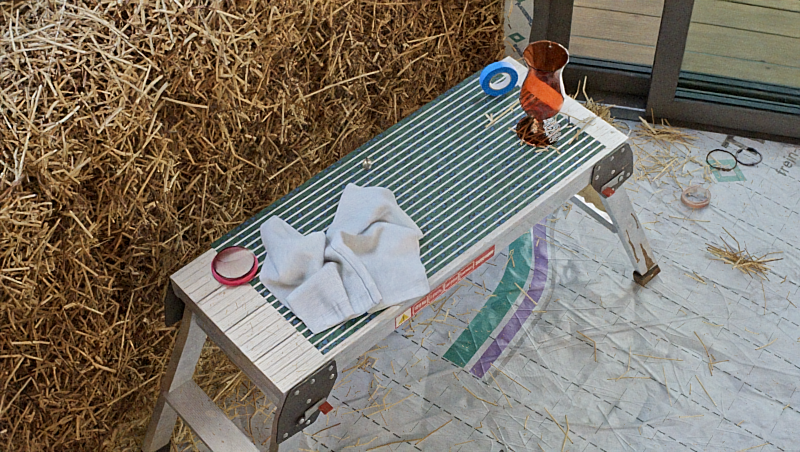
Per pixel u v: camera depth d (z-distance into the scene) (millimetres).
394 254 1787
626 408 2172
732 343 2267
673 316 2315
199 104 1822
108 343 1923
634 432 2139
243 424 2168
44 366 1824
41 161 1563
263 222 1844
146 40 1673
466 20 2577
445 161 1925
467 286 2371
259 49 1874
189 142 1920
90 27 1611
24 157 1550
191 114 1845
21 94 1555
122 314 1975
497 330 2302
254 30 1800
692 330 2291
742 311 2318
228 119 1976
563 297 2353
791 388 2192
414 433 2151
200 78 1763
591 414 2166
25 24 1611
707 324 2299
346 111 2252
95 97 1611
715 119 2643
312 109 2192
